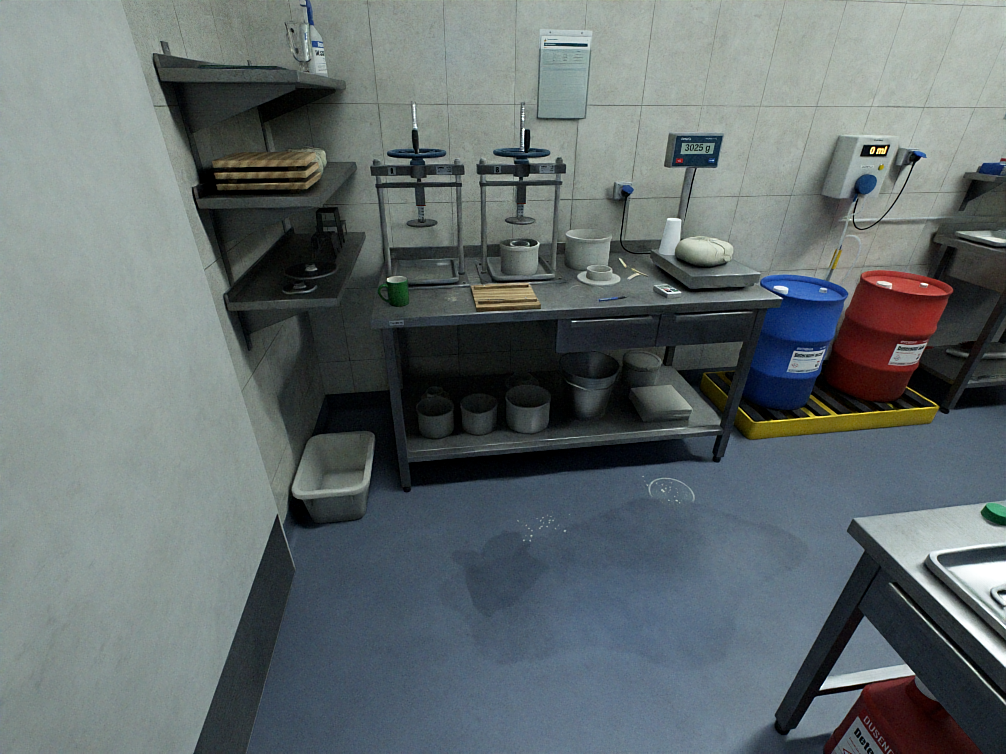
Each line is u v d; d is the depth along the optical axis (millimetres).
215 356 1262
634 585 1759
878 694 1150
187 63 1293
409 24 1906
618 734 1346
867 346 2543
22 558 656
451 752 1306
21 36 712
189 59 1306
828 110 2300
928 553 934
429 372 2681
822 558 1869
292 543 1908
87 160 833
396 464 2333
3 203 663
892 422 2606
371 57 1940
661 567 1828
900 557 925
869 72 2242
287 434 1966
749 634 1600
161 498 983
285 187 1366
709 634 1599
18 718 635
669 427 2272
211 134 1449
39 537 686
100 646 788
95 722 767
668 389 2450
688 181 2172
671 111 2201
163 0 1224
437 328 2558
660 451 2432
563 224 2384
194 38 1380
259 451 1517
